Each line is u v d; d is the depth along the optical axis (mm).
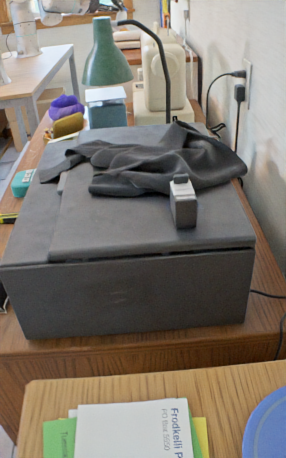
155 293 540
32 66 1763
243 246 497
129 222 522
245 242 492
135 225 516
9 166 2795
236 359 644
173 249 491
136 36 1523
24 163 1078
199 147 635
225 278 531
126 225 517
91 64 866
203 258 505
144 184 555
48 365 617
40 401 378
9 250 517
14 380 640
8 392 664
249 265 519
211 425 355
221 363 648
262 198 879
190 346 594
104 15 2683
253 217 823
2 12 2574
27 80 1529
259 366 402
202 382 390
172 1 2164
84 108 1332
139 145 702
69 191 594
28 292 521
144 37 1123
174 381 393
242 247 549
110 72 868
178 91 1058
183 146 669
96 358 613
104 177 594
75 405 375
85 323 571
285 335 595
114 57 861
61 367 623
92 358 612
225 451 335
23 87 1438
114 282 521
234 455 332
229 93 1073
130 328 585
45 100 2707
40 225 559
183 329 600
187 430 345
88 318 564
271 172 797
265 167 833
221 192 574
